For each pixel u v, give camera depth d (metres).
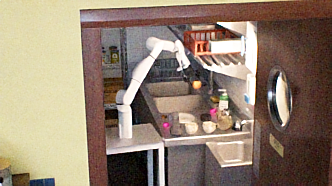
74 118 2.193
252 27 3.752
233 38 4.185
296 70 2.816
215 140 4.235
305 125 2.755
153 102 4.915
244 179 3.846
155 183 5.059
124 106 4.118
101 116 2.200
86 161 2.255
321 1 2.225
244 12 2.179
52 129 2.190
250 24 3.786
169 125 4.388
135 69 4.077
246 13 2.182
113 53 5.718
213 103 4.878
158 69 5.502
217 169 3.882
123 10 2.093
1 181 1.891
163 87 5.462
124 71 6.142
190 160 4.306
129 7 2.101
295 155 2.900
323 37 2.507
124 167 5.781
